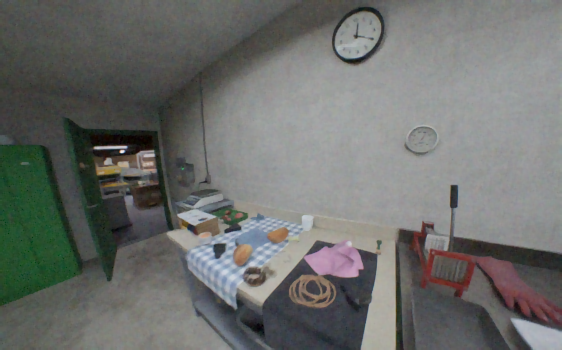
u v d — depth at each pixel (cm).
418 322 43.2
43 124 168.7
